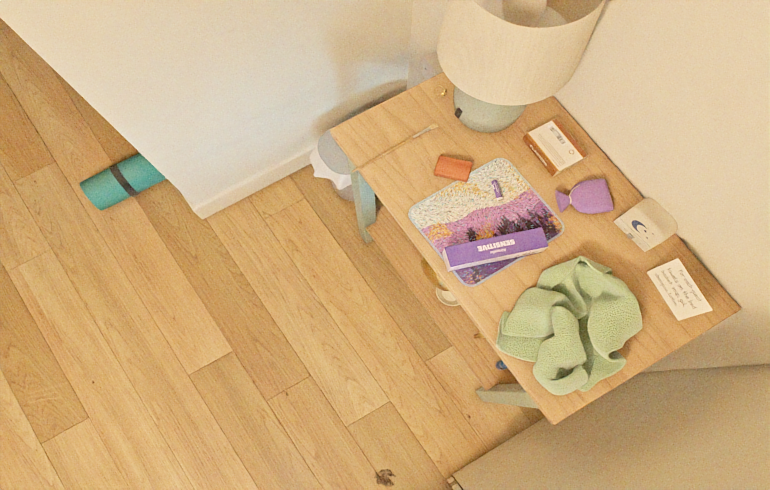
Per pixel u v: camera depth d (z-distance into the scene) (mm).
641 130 976
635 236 1039
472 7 756
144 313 1805
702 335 1204
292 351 1775
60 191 1908
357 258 1851
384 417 1726
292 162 1853
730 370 1150
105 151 1945
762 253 905
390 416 1727
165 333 1789
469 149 1103
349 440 1709
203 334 1788
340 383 1751
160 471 1686
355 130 1113
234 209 1893
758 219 868
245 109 1465
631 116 977
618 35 888
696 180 934
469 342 1596
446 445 1706
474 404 1736
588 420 1399
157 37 1091
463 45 827
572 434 1357
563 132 1086
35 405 1733
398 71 1707
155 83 1202
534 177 1089
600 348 950
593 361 997
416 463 1693
